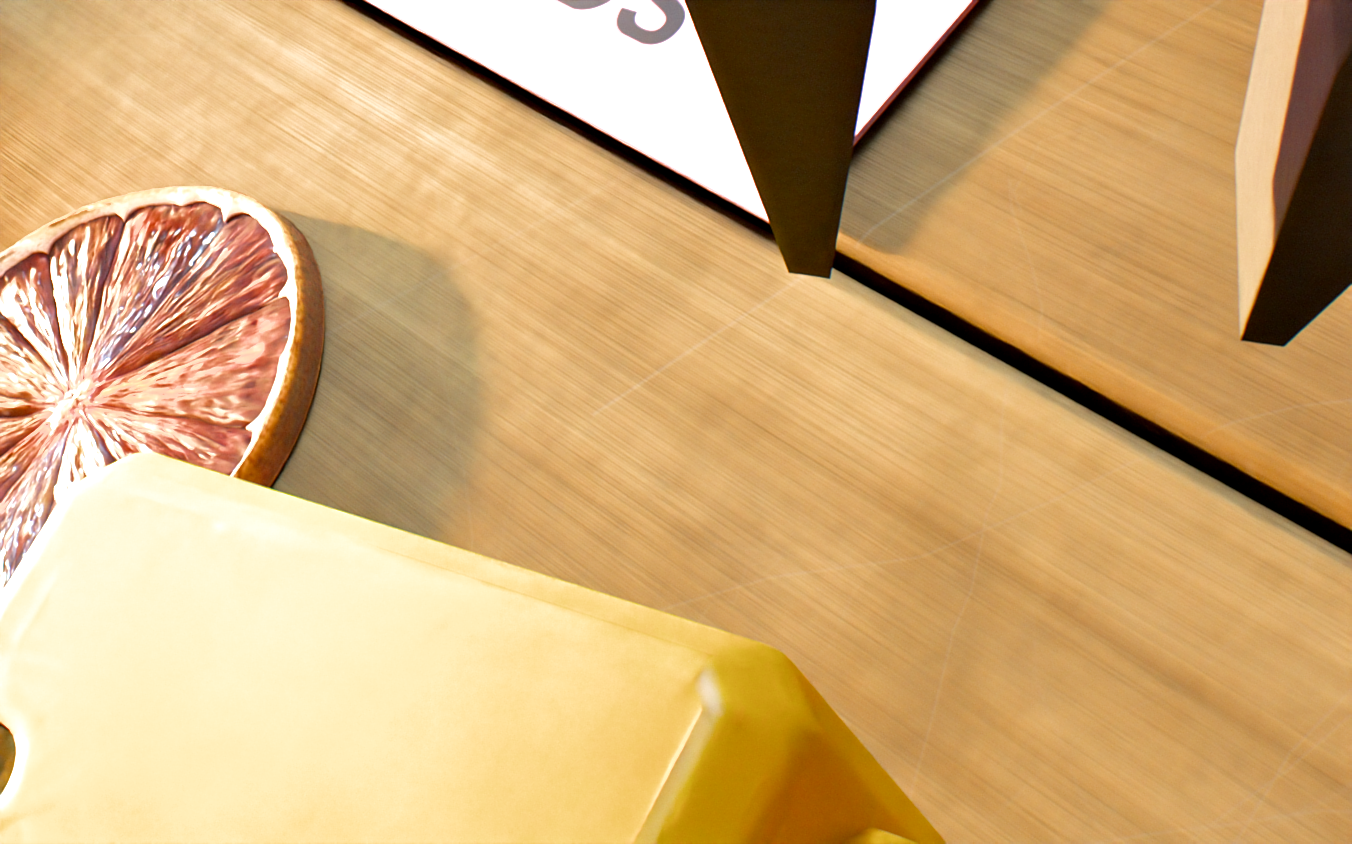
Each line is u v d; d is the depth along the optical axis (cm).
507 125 34.6
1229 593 26.2
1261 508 26.7
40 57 40.0
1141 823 25.3
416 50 36.2
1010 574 27.5
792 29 10.2
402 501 31.8
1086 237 29.4
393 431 32.5
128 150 37.8
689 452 30.2
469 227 33.8
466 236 33.8
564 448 31.1
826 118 10.5
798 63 10.4
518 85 35.6
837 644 27.9
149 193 36.4
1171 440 27.9
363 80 36.3
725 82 10.5
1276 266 10.7
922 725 26.9
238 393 33.5
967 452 28.5
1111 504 27.4
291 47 37.4
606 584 29.7
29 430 34.9
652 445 30.5
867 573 28.3
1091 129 30.2
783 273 31.1
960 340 29.5
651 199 32.7
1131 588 26.7
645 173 33.0
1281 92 10.9
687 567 29.4
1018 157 30.4
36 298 36.3
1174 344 28.1
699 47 33.4
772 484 29.5
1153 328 28.3
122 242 36.2
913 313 30.0
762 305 30.9
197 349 34.3
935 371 29.3
